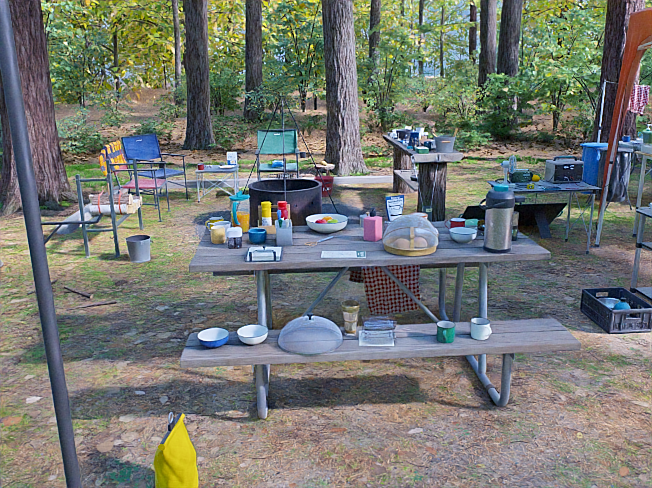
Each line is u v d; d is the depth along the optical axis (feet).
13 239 20.575
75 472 7.033
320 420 9.607
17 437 9.270
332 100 31.538
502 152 39.869
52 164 25.849
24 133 5.951
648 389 10.385
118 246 18.522
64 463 6.972
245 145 44.466
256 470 8.425
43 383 10.895
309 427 9.424
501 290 15.142
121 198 19.435
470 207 19.829
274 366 11.384
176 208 24.991
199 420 9.654
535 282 15.689
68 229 21.197
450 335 8.966
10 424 9.616
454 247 10.334
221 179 29.783
